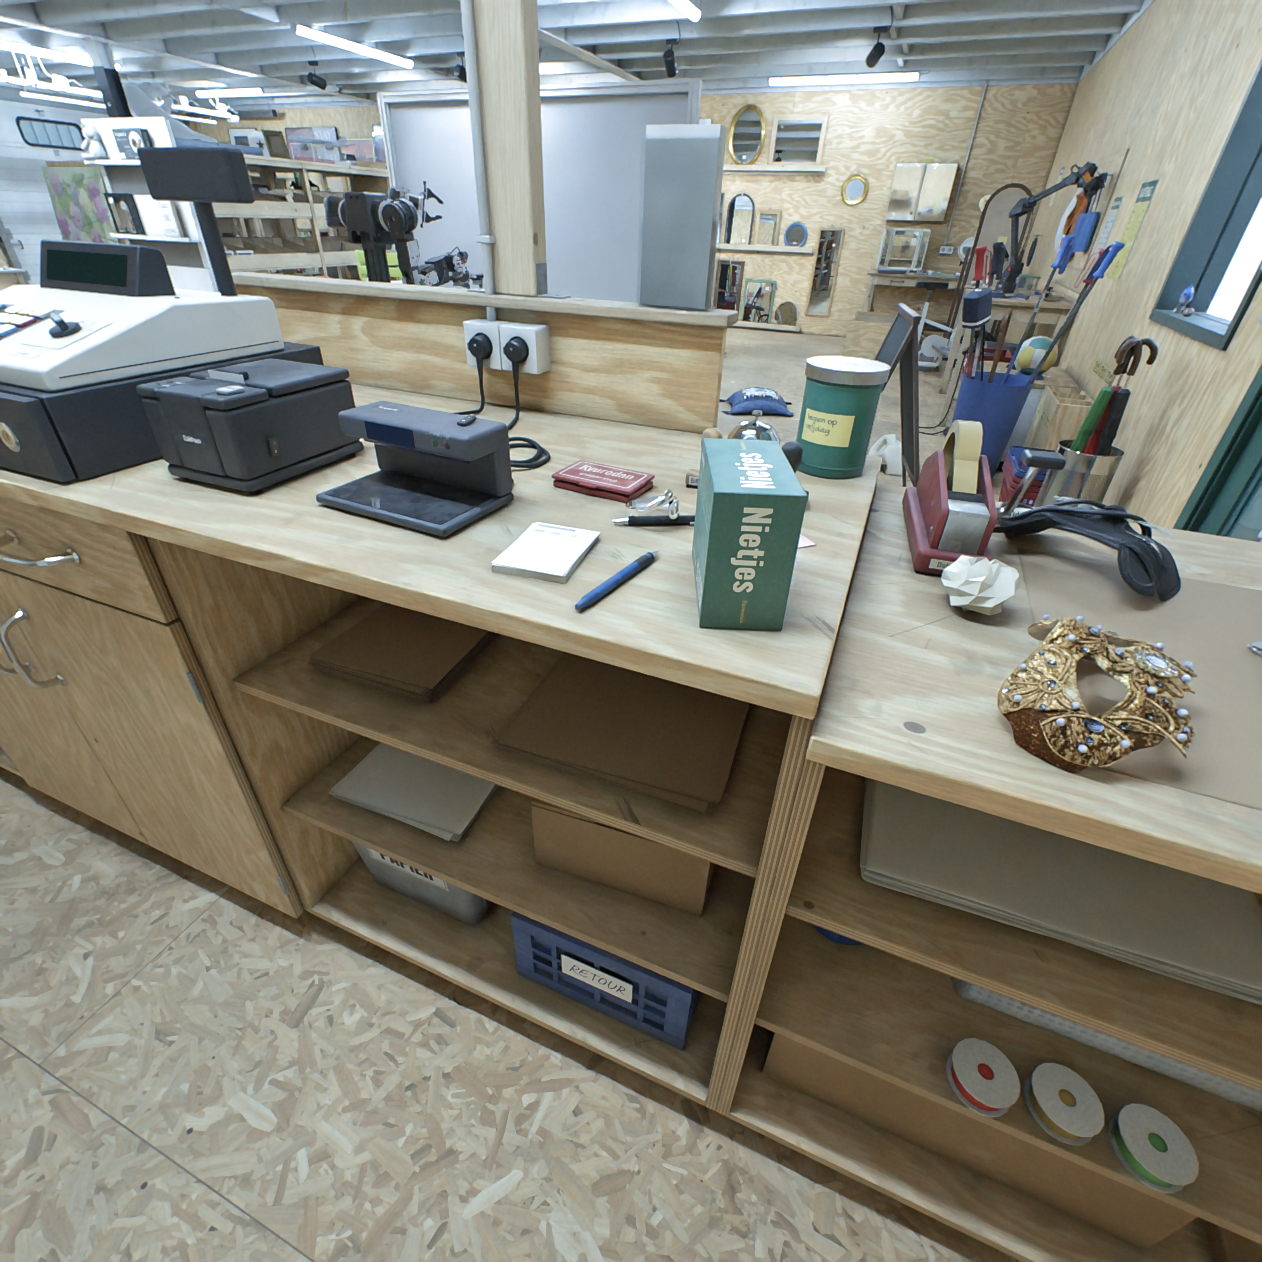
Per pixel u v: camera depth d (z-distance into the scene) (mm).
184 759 1005
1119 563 652
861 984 842
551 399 1091
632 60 6477
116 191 4459
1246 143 2286
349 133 9251
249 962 1181
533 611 547
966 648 590
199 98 9188
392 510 686
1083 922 641
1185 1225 830
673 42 5352
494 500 720
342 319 1176
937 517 693
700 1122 991
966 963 624
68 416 738
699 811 723
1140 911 653
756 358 6629
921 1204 840
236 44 6207
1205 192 2387
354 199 2336
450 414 719
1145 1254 805
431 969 1089
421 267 2521
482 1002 1133
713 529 482
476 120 902
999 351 3081
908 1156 883
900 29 5194
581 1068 1050
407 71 7361
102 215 6145
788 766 552
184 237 4354
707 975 826
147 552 771
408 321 1124
